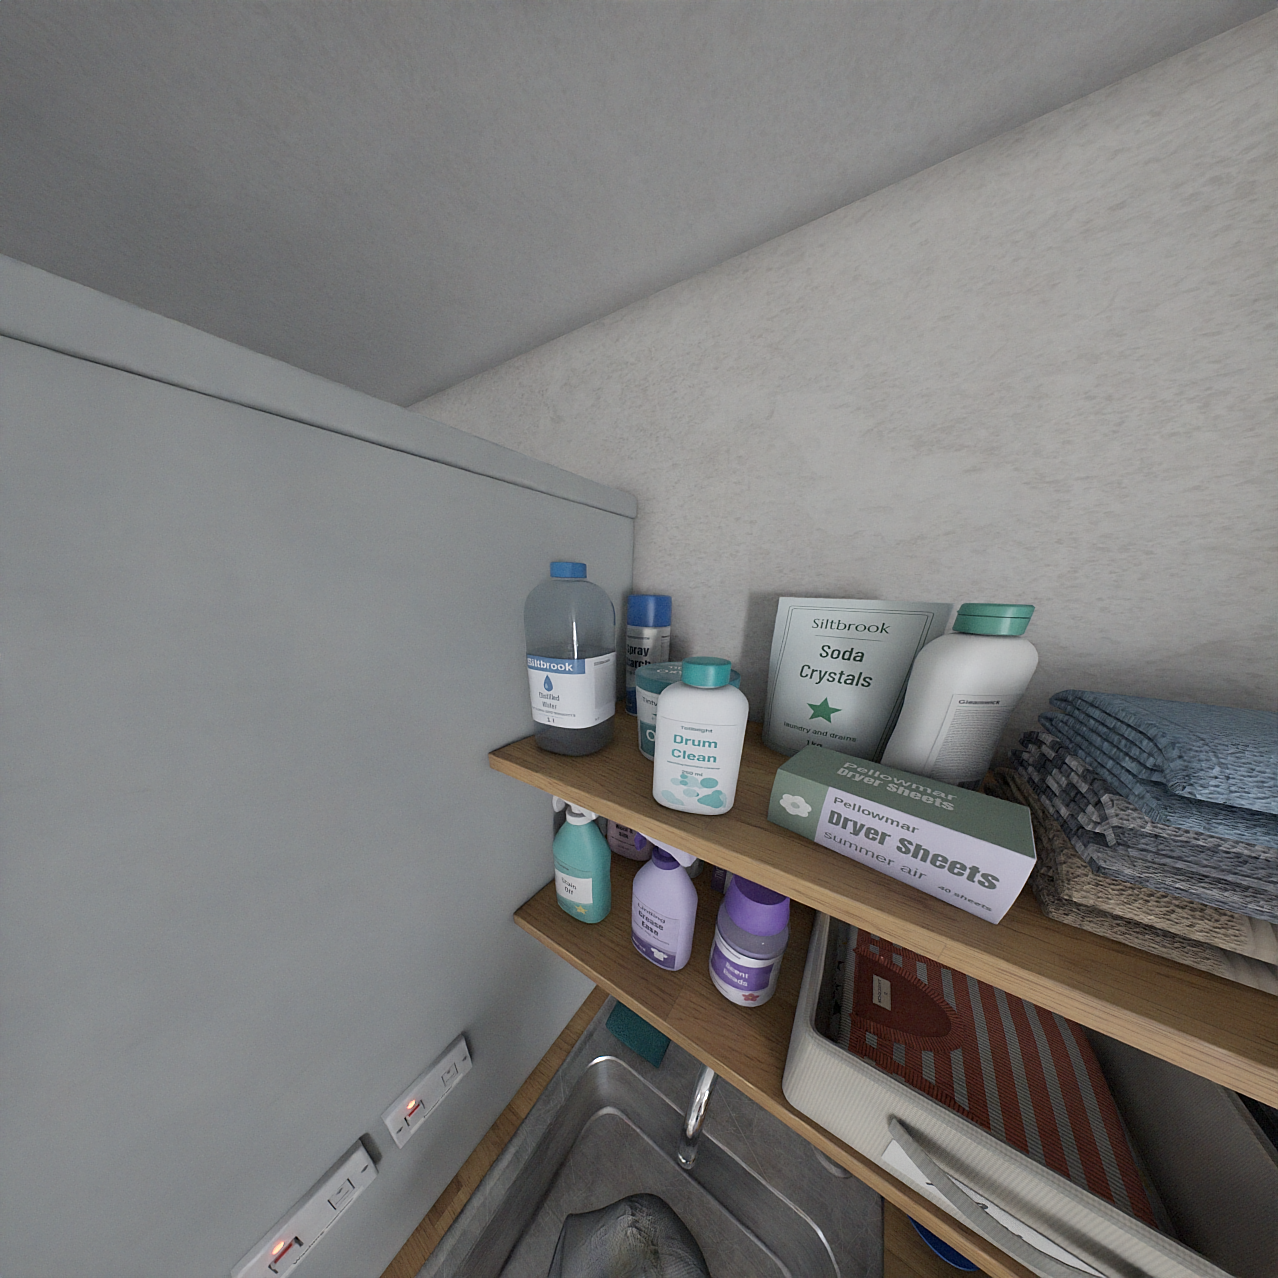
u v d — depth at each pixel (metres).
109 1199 0.220
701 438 0.413
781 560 0.408
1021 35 0.206
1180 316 0.236
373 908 0.314
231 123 0.254
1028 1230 0.219
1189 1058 0.147
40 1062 0.187
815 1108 0.284
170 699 0.194
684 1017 0.360
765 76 0.225
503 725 0.385
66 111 0.249
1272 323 0.221
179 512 0.182
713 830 0.263
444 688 0.321
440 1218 0.466
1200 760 0.160
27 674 0.159
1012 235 0.261
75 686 0.170
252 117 0.250
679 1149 0.417
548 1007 0.604
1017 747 0.348
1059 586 0.301
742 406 0.382
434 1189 0.472
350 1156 0.346
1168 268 0.233
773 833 0.261
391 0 0.199
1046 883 0.210
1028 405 0.281
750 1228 0.536
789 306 0.337
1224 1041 0.144
